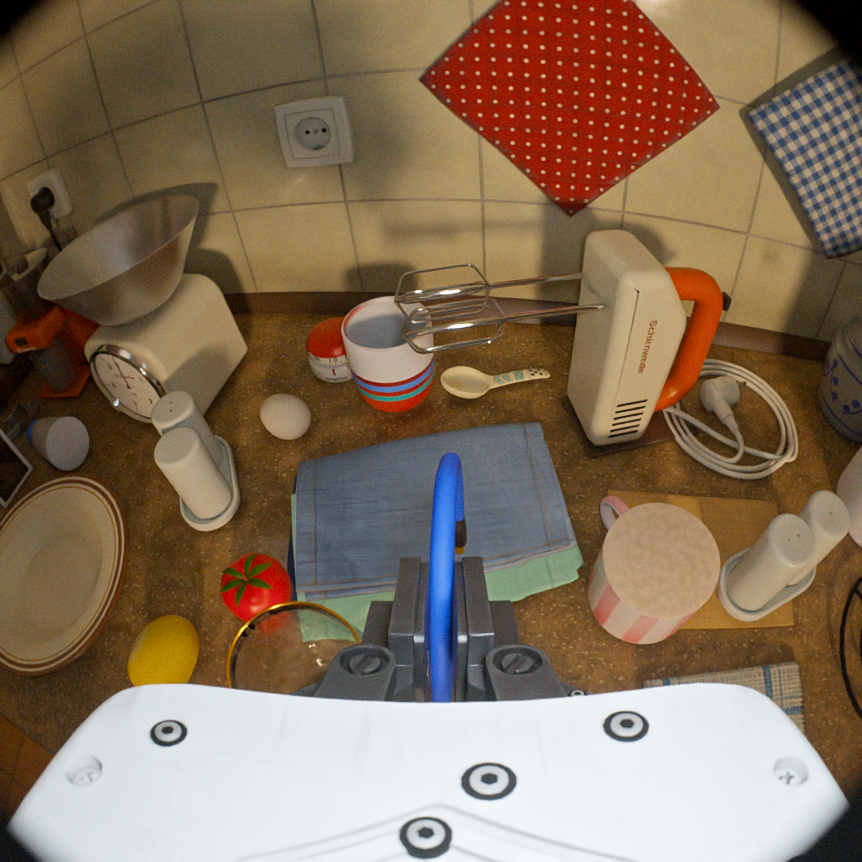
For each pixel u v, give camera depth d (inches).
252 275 25.08
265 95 17.35
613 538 13.42
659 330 13.94
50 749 11.76
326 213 21.65
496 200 19.74
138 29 14.55
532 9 12.04
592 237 14.17
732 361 20.87
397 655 3.81
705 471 17.26
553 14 11.98
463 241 21.60
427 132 17.93
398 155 18.93
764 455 16.88
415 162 19.07
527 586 15.01
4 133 18.40
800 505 15.61
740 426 18.40
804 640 12.31
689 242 18.87
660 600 12.02
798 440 17.54
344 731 2.09
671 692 2.19
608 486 17.38
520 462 17.73
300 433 19.50
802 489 16.03
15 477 19.39
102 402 23.09
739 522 15.49
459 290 14.82
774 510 15.53
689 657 12.97
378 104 17.26
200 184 21.12
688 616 11.89
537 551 15.50
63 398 23.81
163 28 14.65
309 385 22.10
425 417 20.28
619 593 12.35
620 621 12.88
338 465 18.61
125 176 20.96
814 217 14.43
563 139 15.59
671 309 13.38
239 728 2.05
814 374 19.88
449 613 4.99
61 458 18.95
